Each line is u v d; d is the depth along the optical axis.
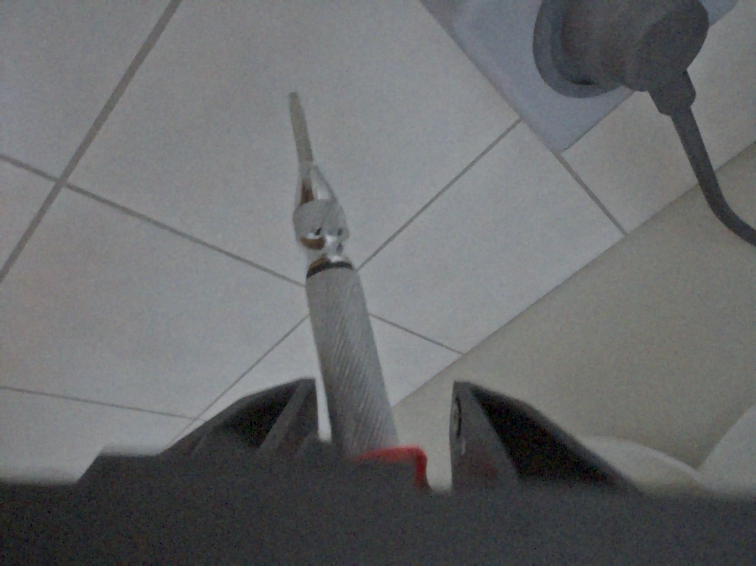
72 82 0.180
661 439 0.290
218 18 0.178
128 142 0.201
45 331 0.262
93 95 0.185
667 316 0.310
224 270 0.266
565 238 0.328
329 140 0.226
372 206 0.262
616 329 0.329
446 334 0.374
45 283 0.240
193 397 0.343
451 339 0.381
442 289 0.332
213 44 0.184
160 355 0.302
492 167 0.265
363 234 0.275
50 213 0.214
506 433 0.087
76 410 0.318
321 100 0.211
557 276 0.358
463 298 0.346
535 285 0.359
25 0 0.159
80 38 0.171
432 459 0.391
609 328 0.332
